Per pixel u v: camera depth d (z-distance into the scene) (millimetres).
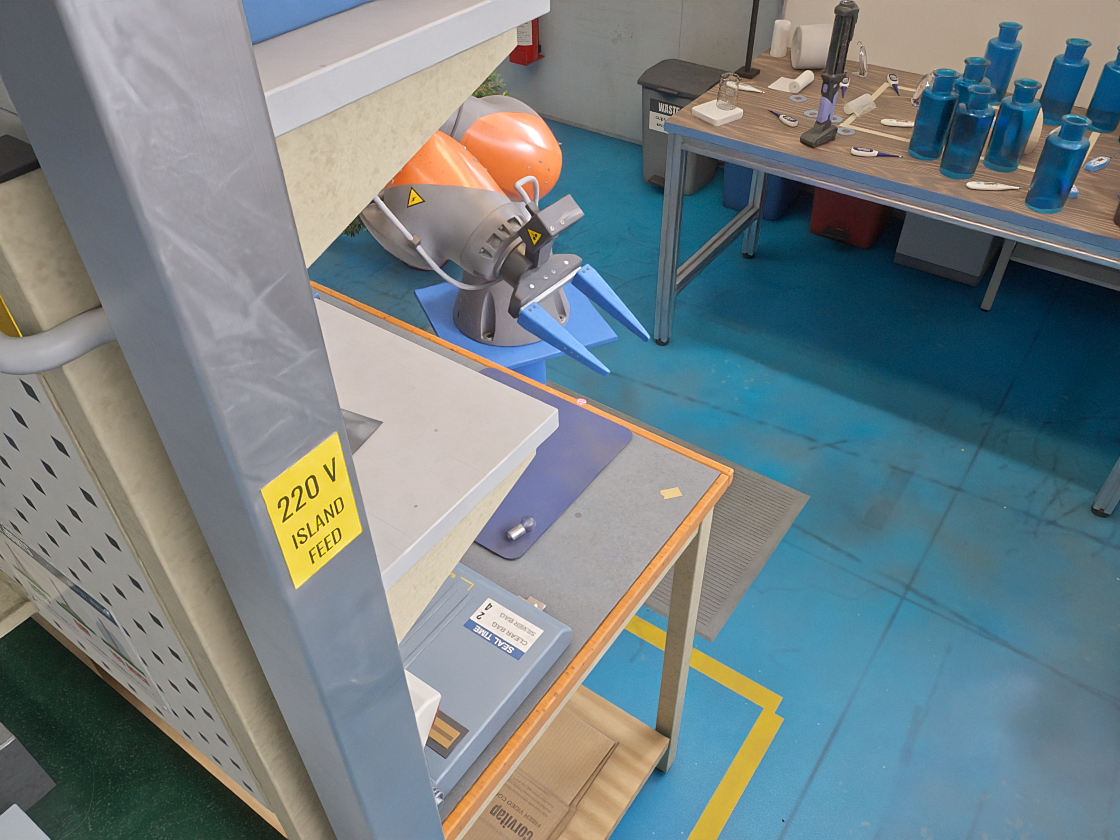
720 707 1959
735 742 1897
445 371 804
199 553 493
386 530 662
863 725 1922
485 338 1733
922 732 1909
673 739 1756
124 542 489
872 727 1919
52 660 1170
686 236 3485
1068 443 2576
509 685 996
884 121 2397
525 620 1061
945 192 2114
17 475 557
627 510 1263
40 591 766
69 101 267
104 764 1061
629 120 4073
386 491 692
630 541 1220
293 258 343
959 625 2112
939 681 2000
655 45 3781
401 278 3284
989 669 2022
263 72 415
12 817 796
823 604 2162
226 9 280
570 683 1068
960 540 2308
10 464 550
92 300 382
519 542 1216
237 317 331
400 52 453
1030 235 2065
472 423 750
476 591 1094
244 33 288
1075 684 1990
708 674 2021
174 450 391
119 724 1100
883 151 2284
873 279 3238
